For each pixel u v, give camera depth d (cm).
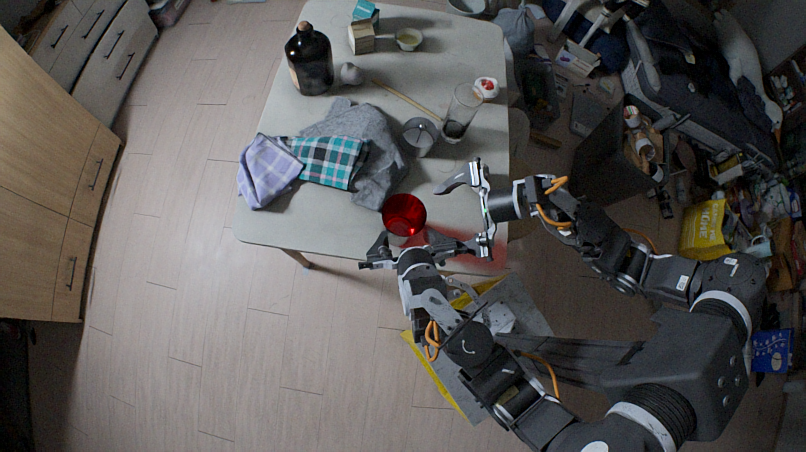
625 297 149.3
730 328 22.0
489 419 132.9
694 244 142.6
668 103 155.7
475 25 92.2
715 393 20.3
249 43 170.2
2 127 64.6
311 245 73.7
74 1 87.9
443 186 61.9
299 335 137.1
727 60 165.1
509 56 144.4
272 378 131.9
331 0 91.4
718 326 23.4
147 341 130.2
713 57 160.6
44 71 79.2
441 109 83.6
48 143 93.3
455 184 61.2
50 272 103.0
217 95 161.0
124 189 146.0
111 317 130.7
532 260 150.7
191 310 135.7
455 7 169.6
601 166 127.7
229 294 138.8
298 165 74.9
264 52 168.9
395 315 141.6
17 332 117.0
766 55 153.3
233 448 122.5
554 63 180.6
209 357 131.6
